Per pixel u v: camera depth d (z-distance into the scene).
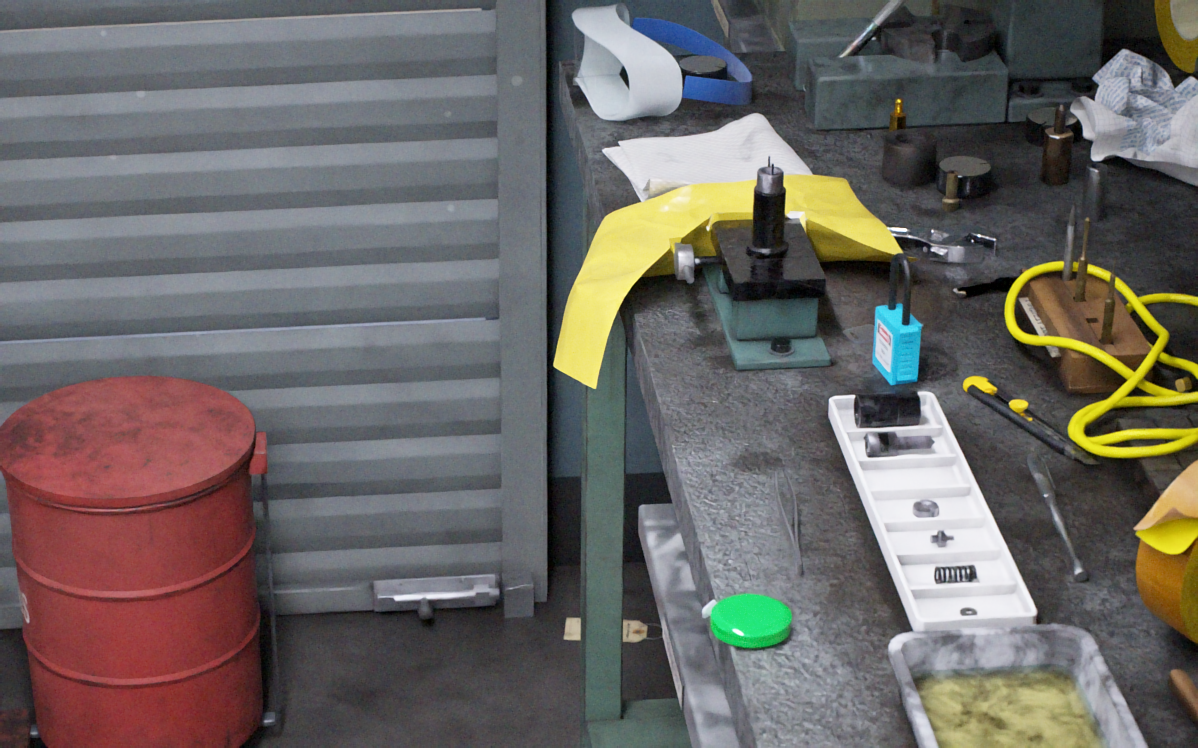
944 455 1.866
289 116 3.135
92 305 3.244
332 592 3.433
